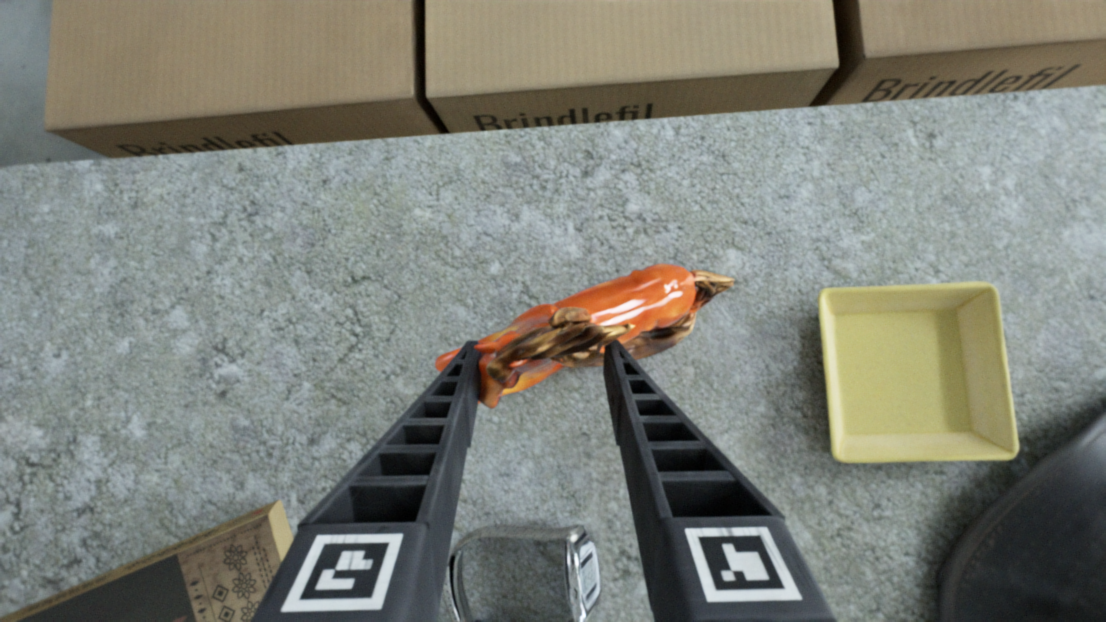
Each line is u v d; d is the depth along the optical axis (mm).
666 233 312
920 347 288
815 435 292
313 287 325
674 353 303
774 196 309
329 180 332
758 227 308
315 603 90
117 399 326
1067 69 462
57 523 320
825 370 276
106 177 345
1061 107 302
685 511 123
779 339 300
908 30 431
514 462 303
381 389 314
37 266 341
